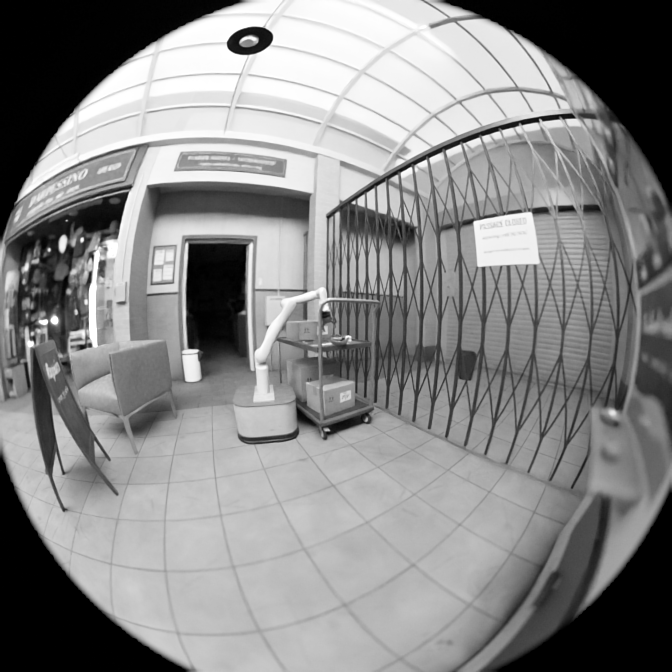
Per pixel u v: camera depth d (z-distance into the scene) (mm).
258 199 2900
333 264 2626
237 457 1222
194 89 859
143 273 2056
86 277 1560
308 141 2301
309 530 735
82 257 1526
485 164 2501
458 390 2460
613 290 1238
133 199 1394
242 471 1094
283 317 1557
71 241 1199
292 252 3359
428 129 2227
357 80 1343
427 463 1196
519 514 619
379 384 2800
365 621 300
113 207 1531
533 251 806
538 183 1827
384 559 577
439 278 1398
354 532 730
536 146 1513
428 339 4057
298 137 2196
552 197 1626
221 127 1623
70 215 932
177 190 2153
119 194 1354
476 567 435
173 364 2617
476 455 1187
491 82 780
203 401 2048
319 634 244
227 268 8217
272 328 1535
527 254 841
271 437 1436
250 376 3069
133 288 1769
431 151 1176
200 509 731
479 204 2734
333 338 1890
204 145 1686
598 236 1244
